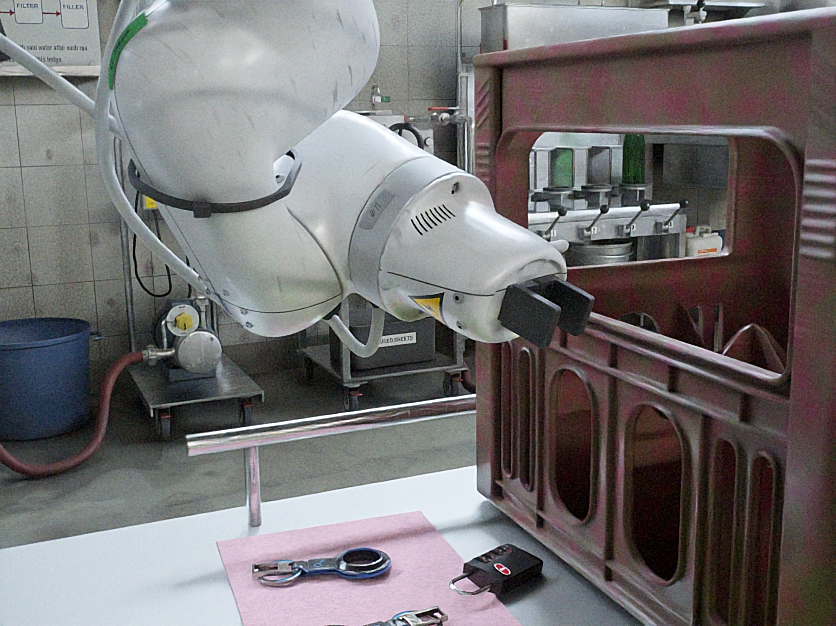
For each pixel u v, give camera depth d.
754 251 0.870
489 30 3.493
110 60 0.402
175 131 0.392
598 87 0.601
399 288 0.448
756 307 0.879
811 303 0.444
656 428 0.632
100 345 3.464
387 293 0.454
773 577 0.494
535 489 0.726
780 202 0.853
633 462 0.607
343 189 0.462
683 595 0.567
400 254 0.441
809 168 0.438
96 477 2.672
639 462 0.632
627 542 0.612
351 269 0.465
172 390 3.010
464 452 2.817
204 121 0.390
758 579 0.561
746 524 0.511
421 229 0.441
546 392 0.697
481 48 3.562
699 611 0.554
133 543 0.746
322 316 0.486
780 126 0.462
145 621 0.631
